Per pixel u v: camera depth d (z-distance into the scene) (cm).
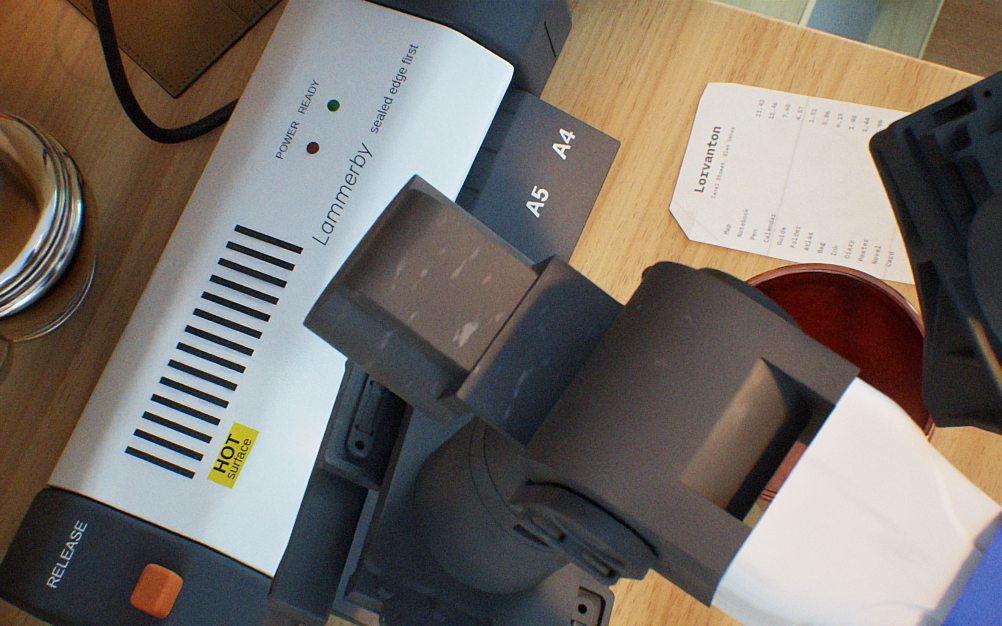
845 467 53.2
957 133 60.9
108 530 83.8
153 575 81.3
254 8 99.8
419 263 58.7
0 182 89.5
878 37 181.8
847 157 92.0
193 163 97.6
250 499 84.0
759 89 93.9
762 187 92.2
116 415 85.9
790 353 54.0
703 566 52.7
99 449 85.5
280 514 84.5
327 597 69.1
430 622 68.3
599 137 93.3
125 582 82.9
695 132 93.7
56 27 101.7
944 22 188.8
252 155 88.9
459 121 89.2
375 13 90.3
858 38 177.8
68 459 86.7
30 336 95.4
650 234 92.3
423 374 60.8
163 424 85.2
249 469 84.1
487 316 59.0
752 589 52.8
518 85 92.7
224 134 91.2
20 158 89.9
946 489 53.2
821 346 54.1
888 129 61.9
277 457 84.6
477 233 59.1
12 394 94.9
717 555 52.7
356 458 71.0
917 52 180.6
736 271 91.0
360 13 90.4
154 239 96.5
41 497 86.3
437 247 58.9
